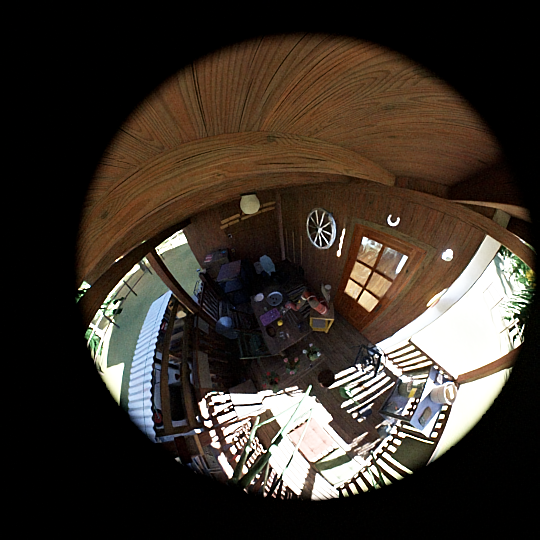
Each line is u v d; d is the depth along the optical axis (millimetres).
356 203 1216
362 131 168
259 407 721
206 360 866
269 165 228
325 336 1944
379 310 1410
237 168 189
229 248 2762
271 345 1218
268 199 2751
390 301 1211
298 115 121
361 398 940
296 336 1344
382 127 125
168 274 828
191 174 130
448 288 581
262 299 1836
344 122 141
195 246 2091
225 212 2234
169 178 100
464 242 378
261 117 109
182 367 517
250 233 2959
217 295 2362
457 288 483
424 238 704
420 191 580
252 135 156
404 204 759
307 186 1750
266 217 3010
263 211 2841
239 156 173
